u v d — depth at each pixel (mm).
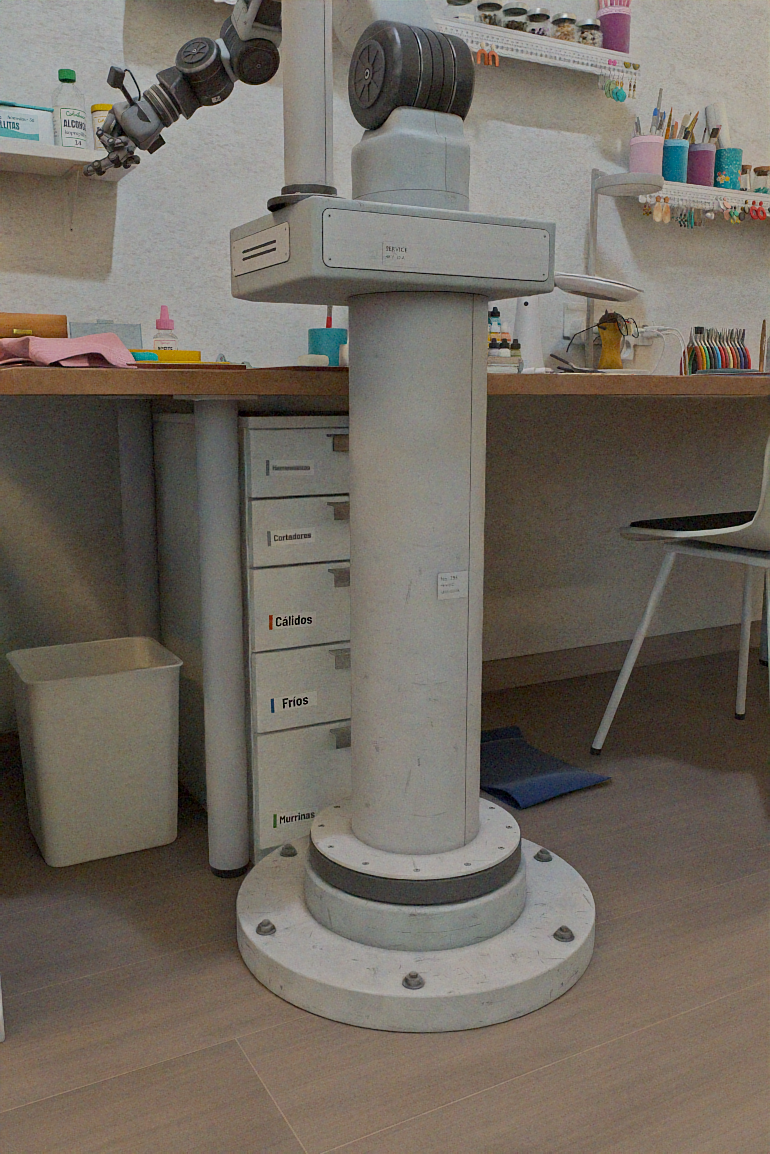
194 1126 982
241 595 1432
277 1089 1034
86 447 1898
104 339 1251
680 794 1800
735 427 2698
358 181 1174
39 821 1528
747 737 2100
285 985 1180
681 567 2686
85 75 1794
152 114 1519
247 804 1491
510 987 1139
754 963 1263
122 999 1189
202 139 1910
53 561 1903
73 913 1387
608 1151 949
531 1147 954
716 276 2581
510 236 1109
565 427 2428
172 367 1221
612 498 2533
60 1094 1027
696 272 2547
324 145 1035
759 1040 1112
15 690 1588
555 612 2504
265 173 1978
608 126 2348
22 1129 978
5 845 1598
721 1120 989
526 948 1212
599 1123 985
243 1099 1019
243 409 2034
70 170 1738
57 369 1129
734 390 1632
